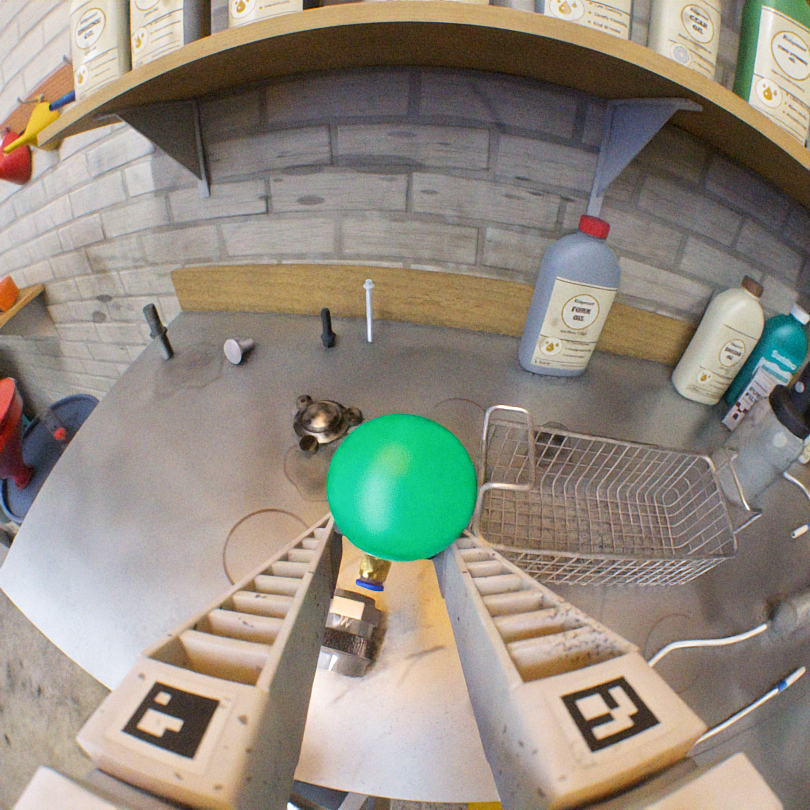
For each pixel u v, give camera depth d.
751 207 0.311
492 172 0.405
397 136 0.383
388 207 0.462
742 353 0.371
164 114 0.289
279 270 0.520
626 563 0.281
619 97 0.251
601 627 0.052
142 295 0.619
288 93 0.338
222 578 0.266
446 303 0.530
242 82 0.302
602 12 0.143
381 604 0.265
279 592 0.075
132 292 0.610
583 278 0.368
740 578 0.246
